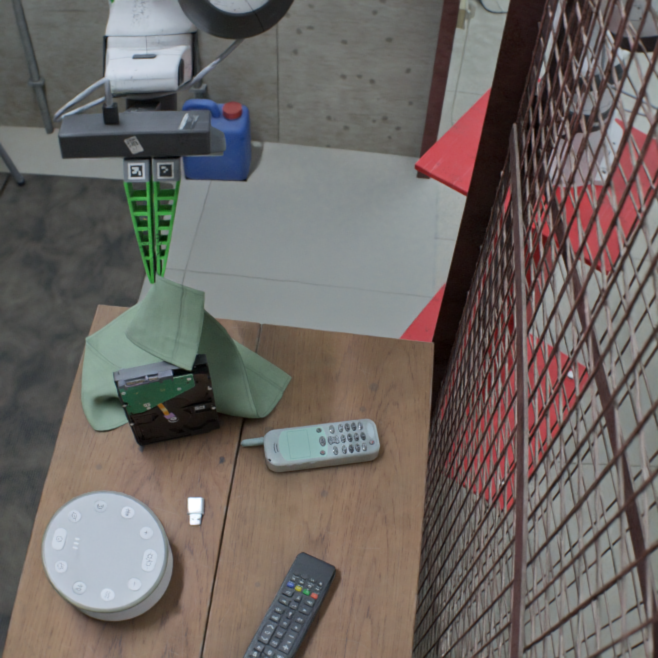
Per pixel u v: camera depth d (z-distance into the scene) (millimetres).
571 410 506
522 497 592
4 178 2236
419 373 1014
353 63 2066
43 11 1987
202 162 2183
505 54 791
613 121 1201
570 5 708
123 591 788
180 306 816
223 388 949
